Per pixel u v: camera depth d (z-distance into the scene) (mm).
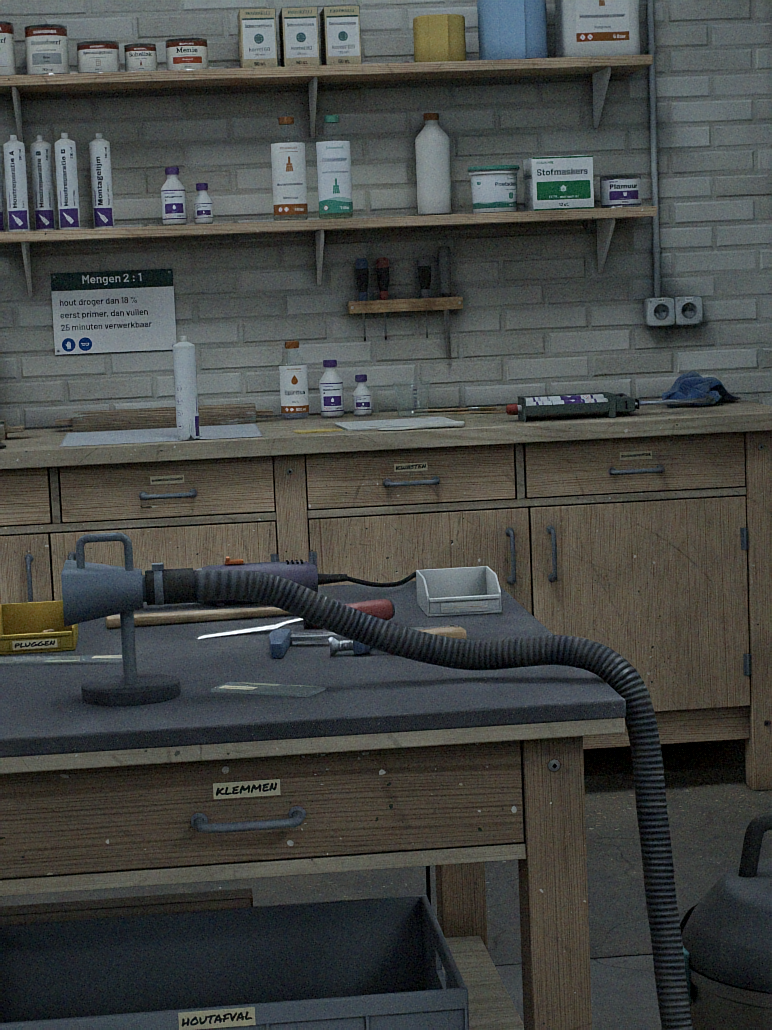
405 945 2977
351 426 4925
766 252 5503
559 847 2474
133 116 5301
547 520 4901
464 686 2529
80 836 2416
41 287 5321
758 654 4987
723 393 5249
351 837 2449
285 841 2441
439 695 2483
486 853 2470
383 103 5360
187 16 5287
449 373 5453
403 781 2448
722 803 4928
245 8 5300
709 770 5243
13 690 2620
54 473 4776
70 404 5365
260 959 2957
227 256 5362
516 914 4163
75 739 2358
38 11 5247
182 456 4755
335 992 2974
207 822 2427
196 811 2427
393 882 4411
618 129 5432
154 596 2524
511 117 5396
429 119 5299
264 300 5383
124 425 5214
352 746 2394
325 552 4855
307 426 5061
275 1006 2563
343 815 2445
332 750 2392
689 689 4981
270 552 4842
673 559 4942
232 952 2952
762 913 2682
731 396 5235
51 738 2356
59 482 4829
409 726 2396
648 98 5430
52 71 5106
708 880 4334
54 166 5292
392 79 5309
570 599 4928
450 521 4878
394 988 2982
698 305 5449
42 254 5316
